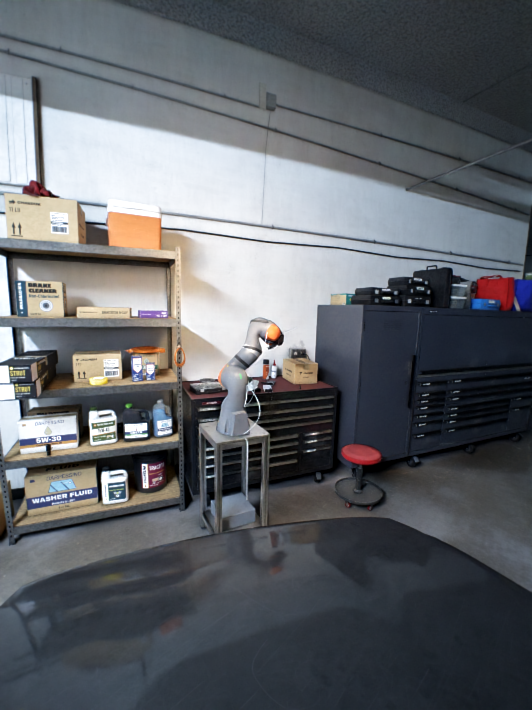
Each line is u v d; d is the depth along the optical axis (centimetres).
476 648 72.1
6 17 221.1
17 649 72.5
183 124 278.5
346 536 117.7
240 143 299.8
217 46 278.5
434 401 342.7
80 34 239.8
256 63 293.6
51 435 230.3
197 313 309.5
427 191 395.4
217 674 64.9
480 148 419.5
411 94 360.5
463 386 357.7
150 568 100.6
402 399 323.5
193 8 263.4
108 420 243.5
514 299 385.0
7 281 247.8
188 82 274.5
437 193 402.1
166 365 305.8
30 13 226.0
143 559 107.1
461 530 249.4
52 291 223.8
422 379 329.8
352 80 329.8
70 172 252.4
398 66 337.6
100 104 252.6
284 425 284.4
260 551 107.2
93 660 69.4
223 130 292.1
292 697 60.4
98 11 241.6
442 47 308.9
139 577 96.1
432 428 348.3
